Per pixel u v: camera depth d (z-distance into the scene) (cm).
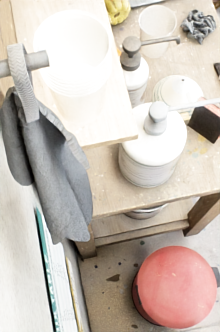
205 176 113.6
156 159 94.1
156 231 182.1
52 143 33.0
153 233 181.9
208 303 148.0
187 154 115.7
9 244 45.7
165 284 148.8
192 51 126.9
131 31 129.4
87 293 189.9
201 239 197.9
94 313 187.0
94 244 163.4
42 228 74.7
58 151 34.9
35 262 61.9
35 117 27.1
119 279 191.8
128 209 111.6
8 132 29.8
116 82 74.2
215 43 127.8
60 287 85.0
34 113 26.4
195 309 146.9
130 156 96.4
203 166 114.5
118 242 183.7
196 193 112.1
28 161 32.3
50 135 32.3
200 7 132.3
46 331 59.0
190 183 112.9
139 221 181.6
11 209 51.2
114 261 194.6
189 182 113.0
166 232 186.5
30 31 77.9
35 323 51.7
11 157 31.6
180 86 113.2
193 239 197.9
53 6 79.8
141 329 184.7
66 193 35.0
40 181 31.7
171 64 125.4
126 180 113.3
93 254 187.2
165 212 182.9
